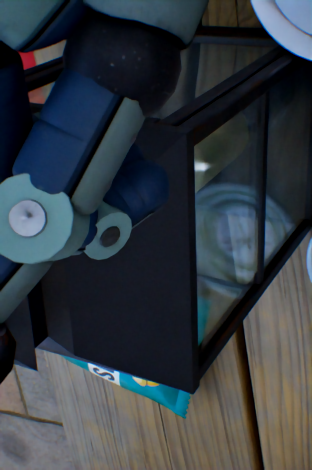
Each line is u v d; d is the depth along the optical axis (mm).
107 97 109
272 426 616
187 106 322
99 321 312
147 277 310
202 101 328
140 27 107
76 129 109
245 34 457
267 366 592
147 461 713
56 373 1194
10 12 104
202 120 304
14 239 110
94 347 317
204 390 637
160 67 109
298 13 390
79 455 1255
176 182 295
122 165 162
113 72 107
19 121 117
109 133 110
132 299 313
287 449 619
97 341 316
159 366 333
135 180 150
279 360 583
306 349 566
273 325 571
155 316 320
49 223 110
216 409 639
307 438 604
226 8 481
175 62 112
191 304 325
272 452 629
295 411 598
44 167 109
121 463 1210
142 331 322
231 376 615
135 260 305
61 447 2009
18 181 110
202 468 679
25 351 295
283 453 623
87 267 299
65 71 112
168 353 332
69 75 111
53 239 110
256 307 572
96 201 114
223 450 656
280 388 595
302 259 533
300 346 567
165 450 694
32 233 109
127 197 149
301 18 390
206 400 641
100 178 111
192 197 304
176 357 334
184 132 288
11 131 117
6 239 110
